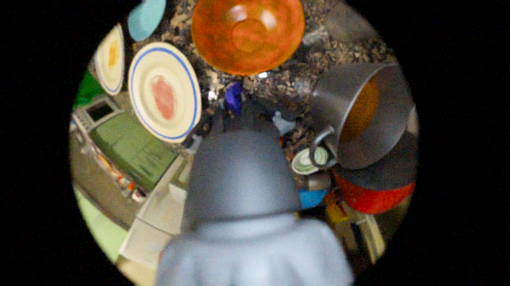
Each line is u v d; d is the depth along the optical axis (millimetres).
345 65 89
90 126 532
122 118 996
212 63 102
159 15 73
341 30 59
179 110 204
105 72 122
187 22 95
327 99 110
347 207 1796
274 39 104
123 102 200
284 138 221
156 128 229
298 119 189
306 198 383
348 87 74
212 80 164
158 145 1317
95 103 627
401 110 55
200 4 53
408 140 63
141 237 537
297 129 203
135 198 898
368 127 135
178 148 287
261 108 128
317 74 131
